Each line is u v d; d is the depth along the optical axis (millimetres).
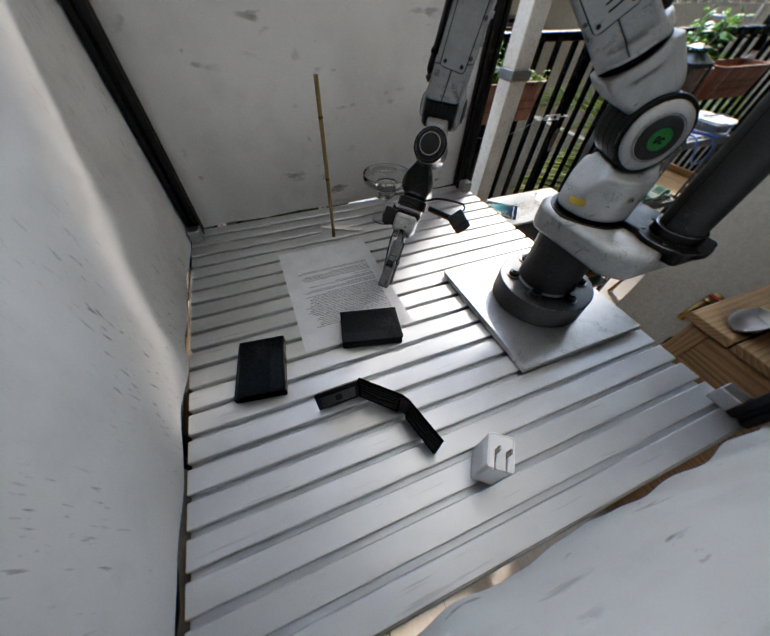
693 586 146
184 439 572
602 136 364
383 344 513
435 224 765
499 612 220
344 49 584
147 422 336
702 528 193
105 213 374
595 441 411
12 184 245
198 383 459
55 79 361
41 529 193
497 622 203
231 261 664
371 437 410
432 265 656
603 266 383
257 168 684
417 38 618
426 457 394
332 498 361
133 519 274
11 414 192
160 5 465
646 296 1349
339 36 567
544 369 486
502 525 346
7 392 194
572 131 4420
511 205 1492
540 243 477
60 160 318
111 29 463
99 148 418
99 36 445
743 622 110
